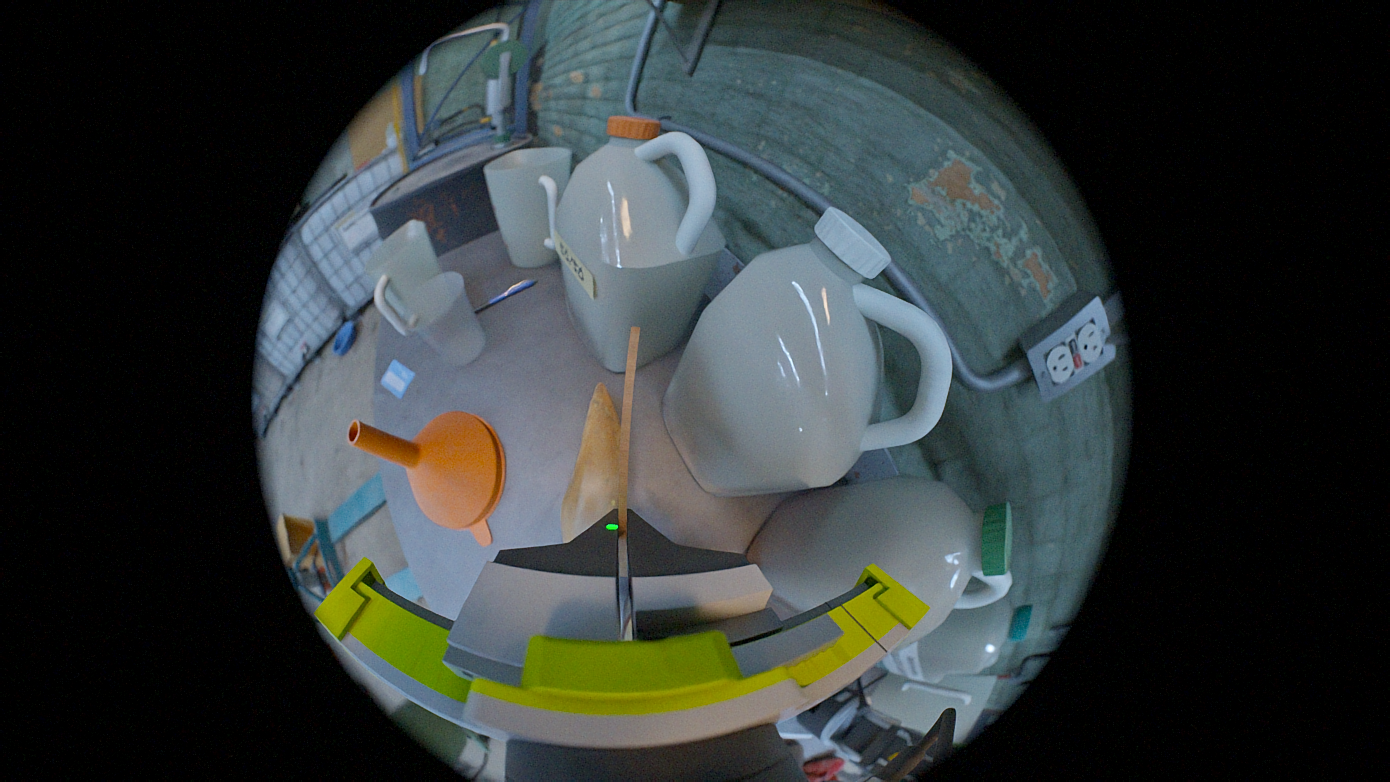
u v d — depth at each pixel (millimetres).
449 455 157
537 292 323
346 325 570
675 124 251
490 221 411
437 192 222
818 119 140
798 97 129
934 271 154
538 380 273
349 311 559
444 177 206
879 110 83
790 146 189
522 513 209
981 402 155
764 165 214
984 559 52
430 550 143
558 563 53
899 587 50
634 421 291
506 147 342
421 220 242
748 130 207
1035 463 90
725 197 310
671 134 109
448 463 154
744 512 282
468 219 348
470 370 246
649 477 269
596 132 420
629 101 265
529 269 337
